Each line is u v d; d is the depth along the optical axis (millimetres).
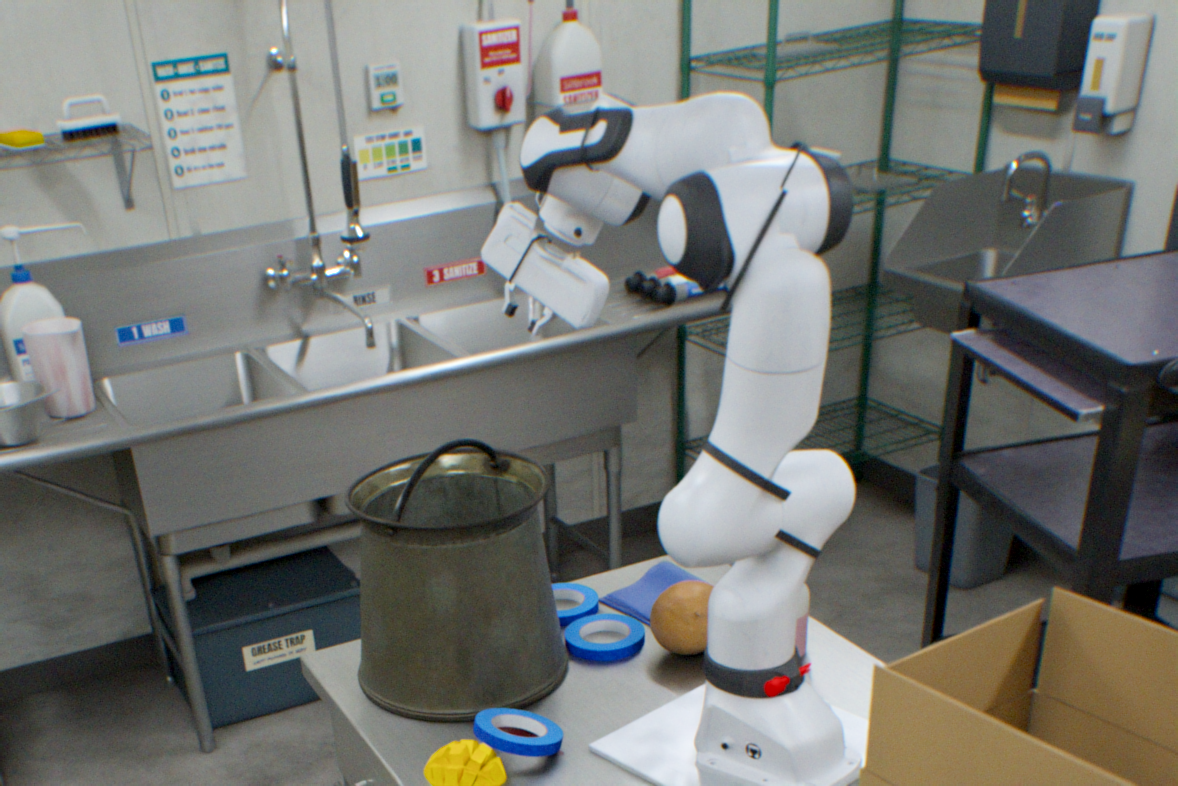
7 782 3781
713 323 4520
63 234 3648
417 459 2154
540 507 4580
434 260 3996
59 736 3965
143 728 3964
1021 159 3766
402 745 2020
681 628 2116
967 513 4101
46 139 3537
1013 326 2957
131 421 3791
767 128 1614
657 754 1923
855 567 4429
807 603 2090
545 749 1927
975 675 1543
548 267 2072
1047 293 3010
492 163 4000
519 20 3768
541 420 3697
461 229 3987
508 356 3546
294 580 3943
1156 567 2807
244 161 3734
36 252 3642
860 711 1990
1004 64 3823
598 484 4627
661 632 2136
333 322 3962
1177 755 1485
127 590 4152
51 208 3610
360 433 3512
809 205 1569
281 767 3728
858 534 4629
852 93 4347
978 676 1547
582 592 2345
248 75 3650
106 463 3956
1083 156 3810
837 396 4846
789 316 1549
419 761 1979
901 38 4293
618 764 1923
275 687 3926
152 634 4243
